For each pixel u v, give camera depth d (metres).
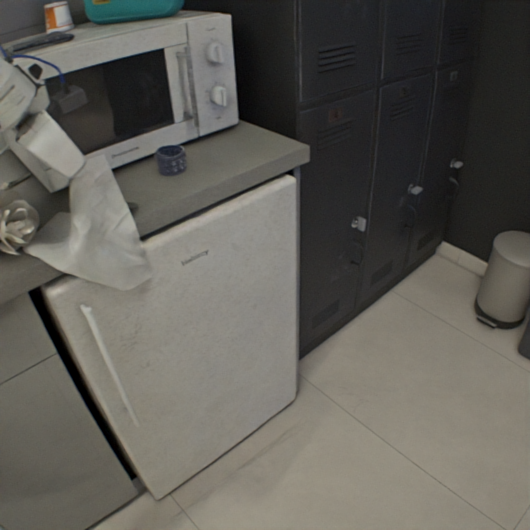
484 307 1.694
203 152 0.938
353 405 1.445
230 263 0.921
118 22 0.897
